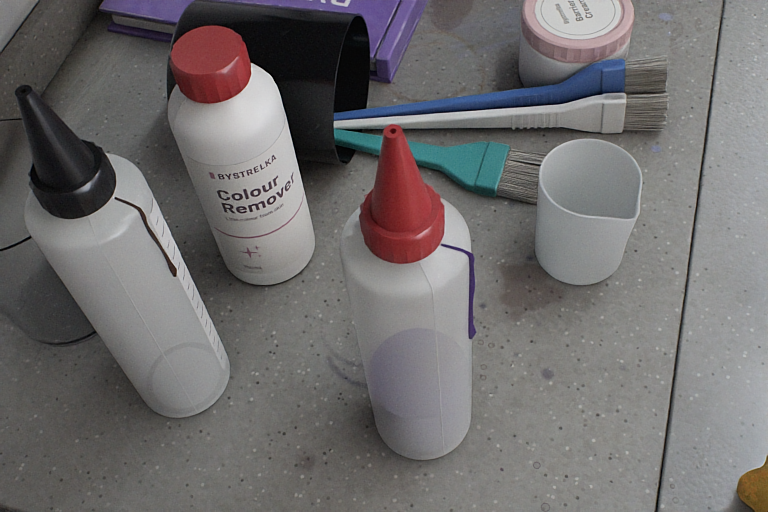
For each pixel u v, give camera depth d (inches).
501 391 18.64
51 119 12.72
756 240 20.25
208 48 16.07
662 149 21.92
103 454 18.49
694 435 17.80
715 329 19.08
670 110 22.60
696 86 22.99
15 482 18.29
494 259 20.48
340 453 18.13
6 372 19.74
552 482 17.48
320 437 18.35
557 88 21.85
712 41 23.84
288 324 19.91
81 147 13.36
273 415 18.70
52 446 18.67
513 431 18.13
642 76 21.33
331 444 18.25
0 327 20.41
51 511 17.89
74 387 19.41
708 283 19.72
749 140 21.88
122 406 19.07
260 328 19.90
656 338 19.06
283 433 18.46
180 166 22.73
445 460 17.89
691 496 17.13
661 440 17.80
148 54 25.15
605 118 21.82
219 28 16.34
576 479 17.48
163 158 22.93
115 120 23.80
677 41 23.94
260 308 20.19
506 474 17.64
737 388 18.29
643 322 19.30
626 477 17.43
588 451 17.78
